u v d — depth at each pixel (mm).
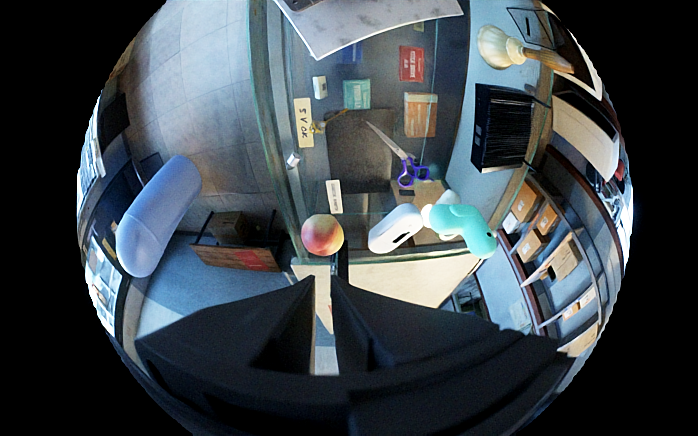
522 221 1412
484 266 2454
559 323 800
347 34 171
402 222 366
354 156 493
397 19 154
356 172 526
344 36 173
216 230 1519
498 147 245
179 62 657
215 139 1154
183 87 810
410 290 681
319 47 181
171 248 1628
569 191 962
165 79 696
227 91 935
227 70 835
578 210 844
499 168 276
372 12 149
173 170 1051
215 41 661
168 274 1365
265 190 1510
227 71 840
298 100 242
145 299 1035
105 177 588
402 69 342
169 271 1396
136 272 593
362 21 158
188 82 799
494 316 1987
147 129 912
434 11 139
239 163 1319
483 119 233
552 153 1133
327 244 339
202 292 1315
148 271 701
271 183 1468
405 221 364
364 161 504
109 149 584
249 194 1526
